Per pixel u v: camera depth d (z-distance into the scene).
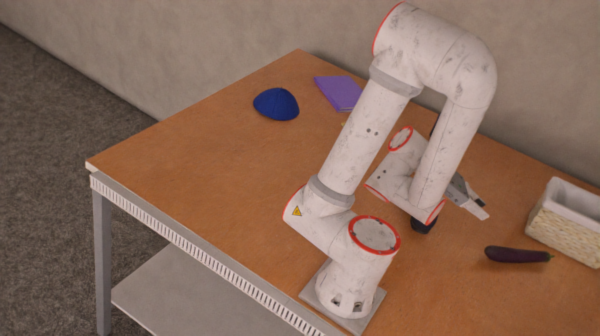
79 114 3.047
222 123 1.662
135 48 2.959
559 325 1.283
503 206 1.622
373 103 0.994
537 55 1.772
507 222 1.563
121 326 2.046
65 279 2.161
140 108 3.199
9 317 1.983
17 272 2.141
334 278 1.125
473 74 0.886
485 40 1.845
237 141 1.603
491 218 1.562
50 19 3.304
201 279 2.005
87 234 2.367
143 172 1.401
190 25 2.628
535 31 1.742
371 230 1.069
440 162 1.062
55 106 3.058
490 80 0.897
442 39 0.898
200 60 2.702
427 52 0.909
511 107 1.901
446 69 0.896
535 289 1.364
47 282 2.133
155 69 2.944
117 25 2.956
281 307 1.165
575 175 1.886
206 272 2.036
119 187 1.342
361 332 1.128
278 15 2.293
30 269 2.165
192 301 1.919
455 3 1.845
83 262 2.244
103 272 1.696
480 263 1.397
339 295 1.133
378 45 0.968
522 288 1.356
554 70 1.764
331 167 1.070
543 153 1.913
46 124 2.913
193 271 2.027
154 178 1.392
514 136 1.944
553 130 1.856
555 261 1.468
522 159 1.869
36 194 2.493
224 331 1.849
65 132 2.894
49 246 2.274
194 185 1.403
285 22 2.289
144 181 1.375
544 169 1.845
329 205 1.081
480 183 1.695
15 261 2.180
